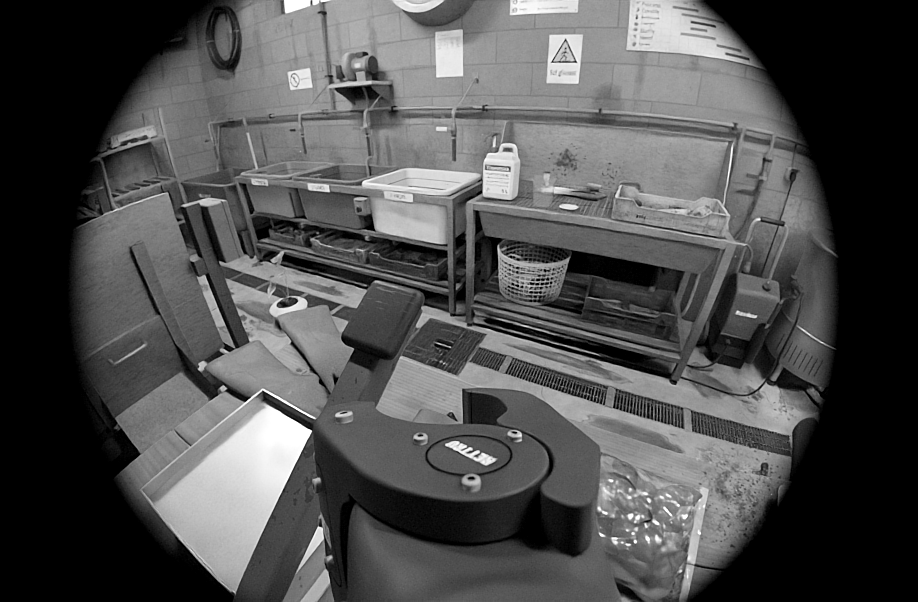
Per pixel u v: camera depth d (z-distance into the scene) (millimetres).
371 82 2303
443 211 2094
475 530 68
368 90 2620
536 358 2016
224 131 3667
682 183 1893
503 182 1814
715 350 1878
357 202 2234
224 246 1096
